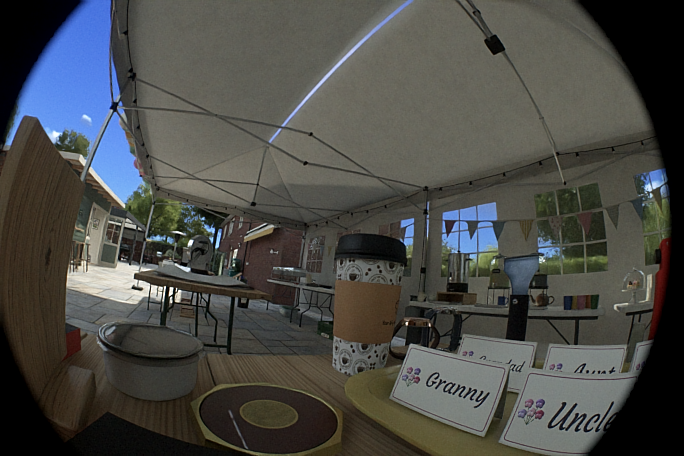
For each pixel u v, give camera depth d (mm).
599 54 731
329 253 5490
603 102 1073
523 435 81
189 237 37976
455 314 379
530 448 70
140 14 945
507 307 1707
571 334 1519
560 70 1197
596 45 685
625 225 1179
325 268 5649
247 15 1360
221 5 1177
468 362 145
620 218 1241
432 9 1441
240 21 1404
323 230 6089
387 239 259
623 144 1103
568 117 1505
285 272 5317
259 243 9850
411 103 2404
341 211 5142
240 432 101
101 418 53
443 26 1532
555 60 1157
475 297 2191
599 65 823
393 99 2469
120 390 102
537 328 1870
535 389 95
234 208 5934
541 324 1841
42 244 63
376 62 2179
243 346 2484
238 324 3561
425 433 99
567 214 1769
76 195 99
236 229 15280
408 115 2557
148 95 1942
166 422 95
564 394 76
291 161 4474
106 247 6939
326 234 5930
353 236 268
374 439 119
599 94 1051
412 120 2590
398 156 3197
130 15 907
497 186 2623
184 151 3521
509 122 1981
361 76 2406
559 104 1468
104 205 6579
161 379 117
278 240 7977
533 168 2212
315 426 122
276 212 6298
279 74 2309
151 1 874
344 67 2406
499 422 117
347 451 106
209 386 161
